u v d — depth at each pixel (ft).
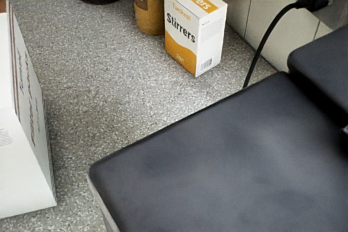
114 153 0.920
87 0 2.902
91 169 0.899
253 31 2.582
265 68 2.556
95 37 2.721
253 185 0.869
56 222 1.958
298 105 0.997
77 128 2.283
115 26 2.786
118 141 2.232
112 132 2.268
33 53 2.631
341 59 1.025
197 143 0.931
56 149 2.201
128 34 2.739
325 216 0.828
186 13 2.244
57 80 2.495
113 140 2.236
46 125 2.231
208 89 2.454
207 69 2.536
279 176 0.882
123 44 2.682
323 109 0.993
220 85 2.473
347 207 0.839
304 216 0.828
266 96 1.014
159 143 0.931
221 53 2.634
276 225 0.816
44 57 2.610
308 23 2.142
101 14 2.859
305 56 1.031
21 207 1.934
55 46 2.670
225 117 0.975
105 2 2.905
